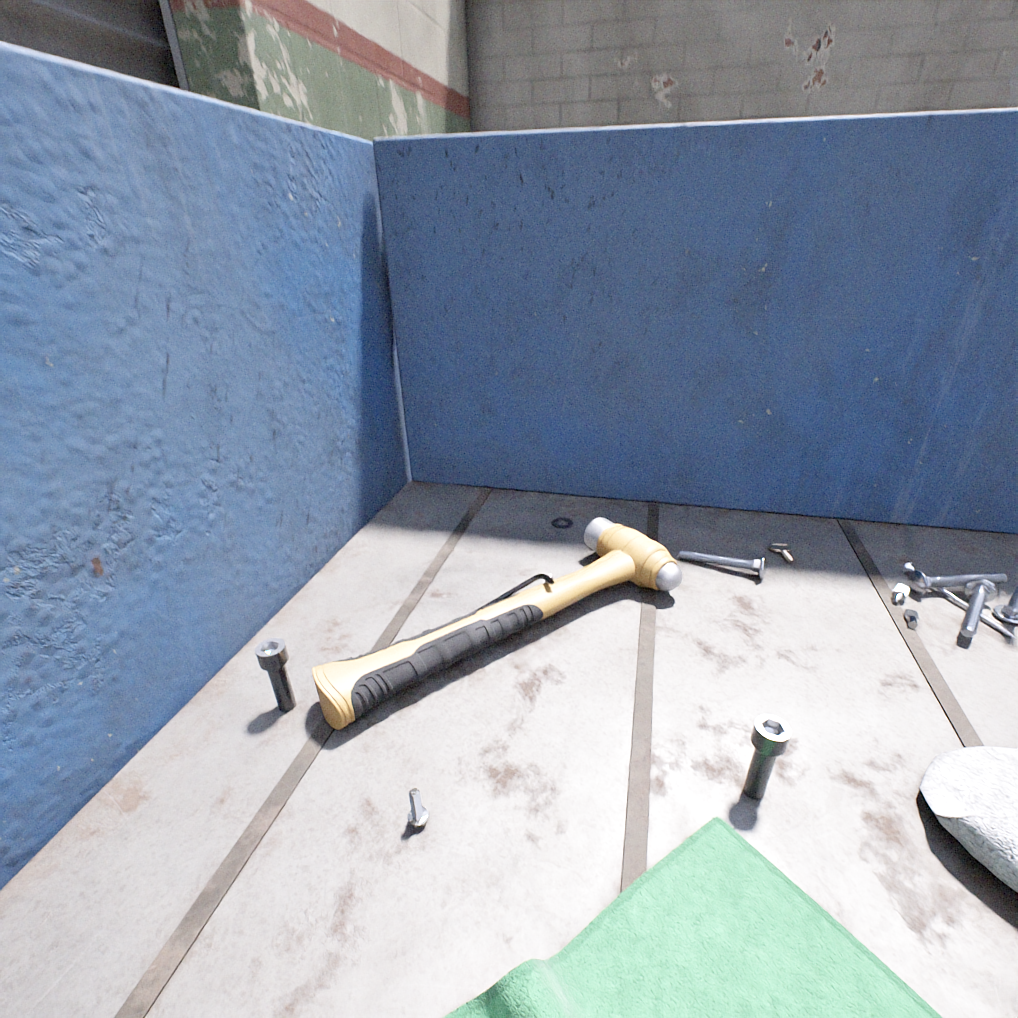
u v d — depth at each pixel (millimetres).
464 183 531
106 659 325
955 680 394
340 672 357
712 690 388
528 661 415
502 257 555
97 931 259
